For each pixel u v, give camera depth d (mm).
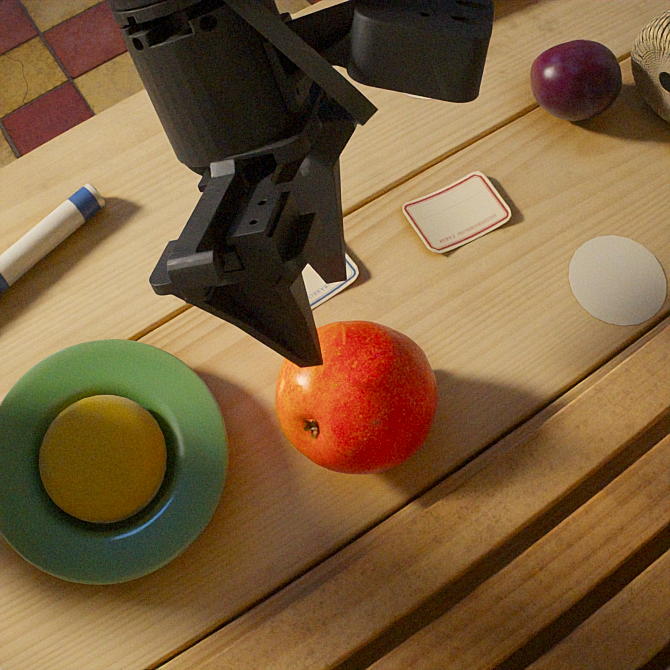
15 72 1651
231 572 439
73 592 433
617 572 439
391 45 301
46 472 435
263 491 458
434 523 423
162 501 439
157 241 521
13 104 1615
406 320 500
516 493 429
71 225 512
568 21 601
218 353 491
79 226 519
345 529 450
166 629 426
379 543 420
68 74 1649
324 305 503
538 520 451
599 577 411
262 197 326
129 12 305
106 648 421
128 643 423
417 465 464
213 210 316
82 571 419
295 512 453
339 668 419
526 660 421
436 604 433
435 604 433
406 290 508
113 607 430
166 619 429
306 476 461
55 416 460
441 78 306
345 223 526
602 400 450
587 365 489
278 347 382
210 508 433
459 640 399
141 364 467
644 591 407
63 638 423
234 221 319
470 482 431
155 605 431
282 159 332
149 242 521
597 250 520
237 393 481
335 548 447
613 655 394
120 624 427
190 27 314
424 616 431
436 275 512
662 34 512
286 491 458
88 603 431
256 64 320
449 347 493
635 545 417
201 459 446
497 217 526
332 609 405
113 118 561
